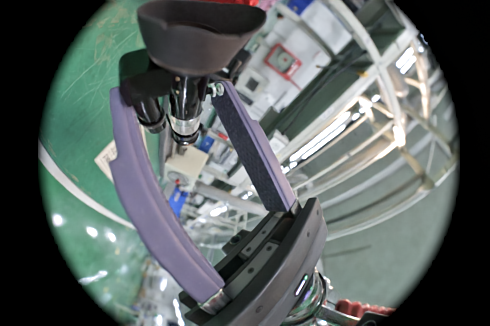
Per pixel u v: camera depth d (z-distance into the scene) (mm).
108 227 912
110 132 104
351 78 379
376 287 549
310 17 1458
